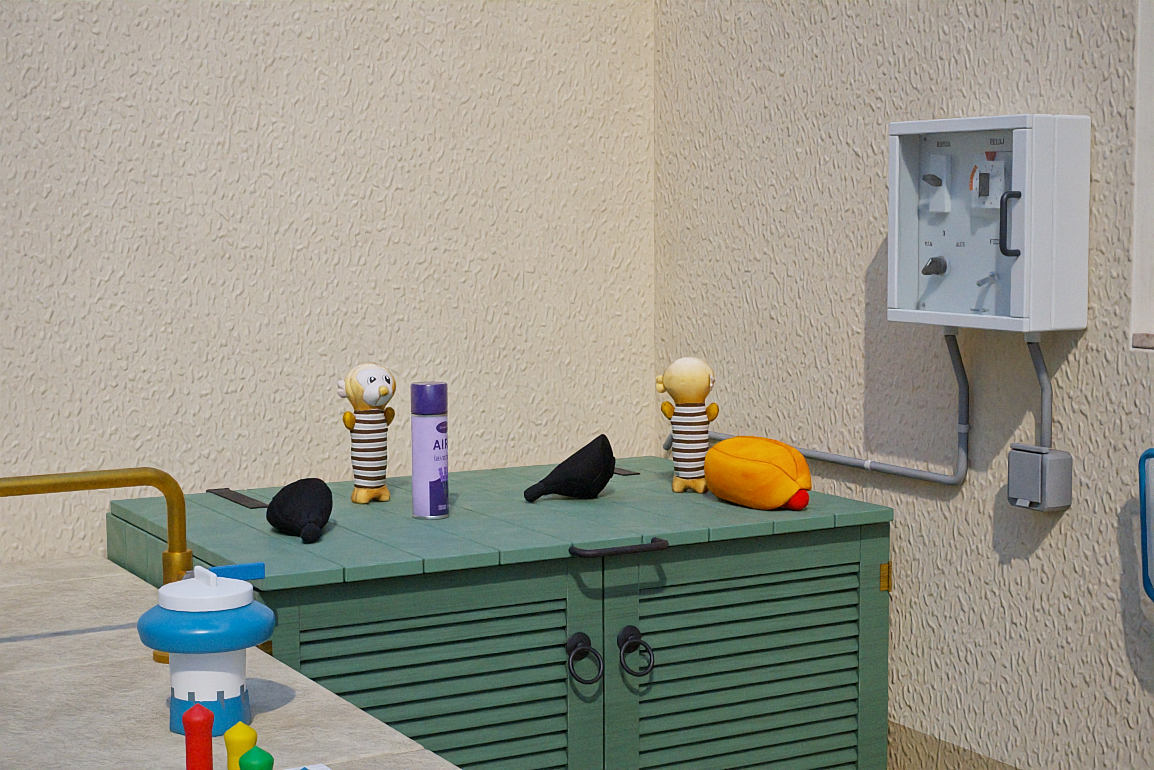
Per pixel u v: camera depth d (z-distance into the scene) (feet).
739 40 11.021
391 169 11.040
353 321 11.001
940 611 9.710
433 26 11.096
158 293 10.413
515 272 11.500
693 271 11.588
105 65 10.164
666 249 11.847
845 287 10.264
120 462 10.386
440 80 11.147
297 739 6.720
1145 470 8.213
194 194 10.468
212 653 6.730
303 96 10.735
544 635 8.991
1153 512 8.082
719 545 9.418
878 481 10.102
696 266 11.555
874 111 9.963
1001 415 9.228
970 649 9.521
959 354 9.340
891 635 10.074
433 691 8.708
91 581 9.575
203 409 10.596
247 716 6.879
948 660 9.675
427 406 9.482
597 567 9.076
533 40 11.429
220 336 10.610
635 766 9.279
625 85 11.773
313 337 10.886
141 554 9.738
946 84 9.450
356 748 6.605
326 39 10.775
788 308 10.738
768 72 10.784
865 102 10.025
